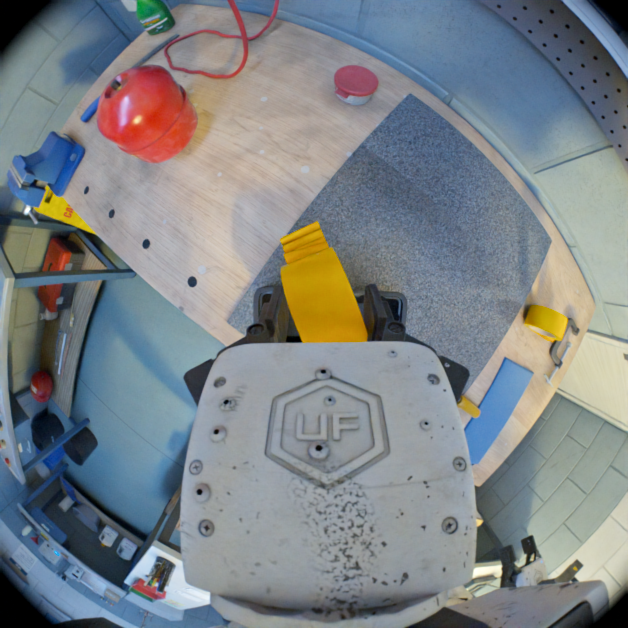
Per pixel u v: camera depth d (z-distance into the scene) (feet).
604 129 0.405
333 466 0.206
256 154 1.128
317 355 0.323
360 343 0.340
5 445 1.361
